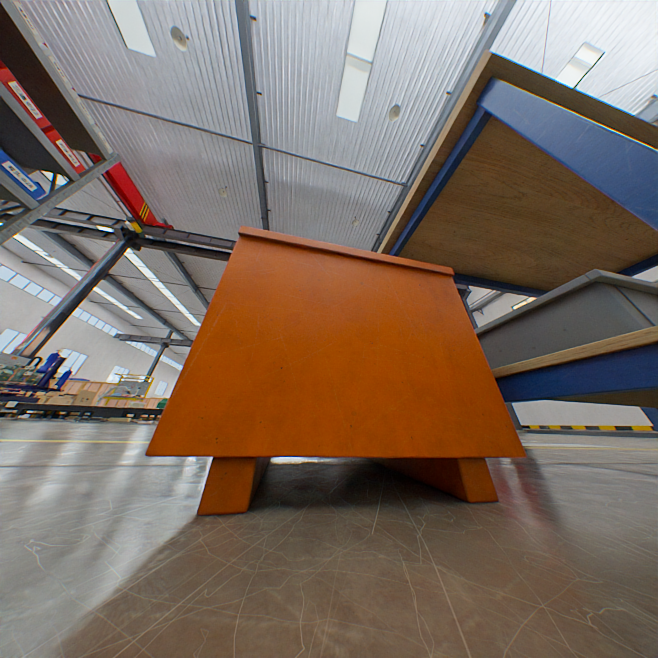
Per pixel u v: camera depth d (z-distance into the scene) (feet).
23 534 0.381
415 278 1.080
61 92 2.685
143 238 36.078
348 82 21.705
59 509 0.489
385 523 0.471
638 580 0.313
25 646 0.196
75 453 1.250
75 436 2.351
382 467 1.124
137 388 21.165
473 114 1.483
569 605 0.263
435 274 1.140
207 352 0.642
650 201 0.630
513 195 1.984
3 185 2.288
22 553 0.329
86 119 3.005
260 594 0.265
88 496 0.575
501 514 0.543
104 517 0.456
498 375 1.032
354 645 0.207
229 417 0.564
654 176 0.629
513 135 1.581
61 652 0.192
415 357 0.811
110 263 30.991
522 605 0.261
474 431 0.703
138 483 0.706
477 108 1.429
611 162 0.725
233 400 0.588
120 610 0.236
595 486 0.864
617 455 2.185
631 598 0.278
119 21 18.796
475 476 0.657
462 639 0.216
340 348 0.757
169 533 0.400
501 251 2.607
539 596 0.276
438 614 0.244
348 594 0.269
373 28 18.658
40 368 12.592
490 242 2.487
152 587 0.270
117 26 18.935
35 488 0.625
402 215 2.204
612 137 0.730
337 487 0.734
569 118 0.866
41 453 1.213
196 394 0.575
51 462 0.984
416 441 0.642
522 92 1.090
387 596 0.268
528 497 0.691
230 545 0.368
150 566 0.309
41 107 2.877
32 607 0.237
